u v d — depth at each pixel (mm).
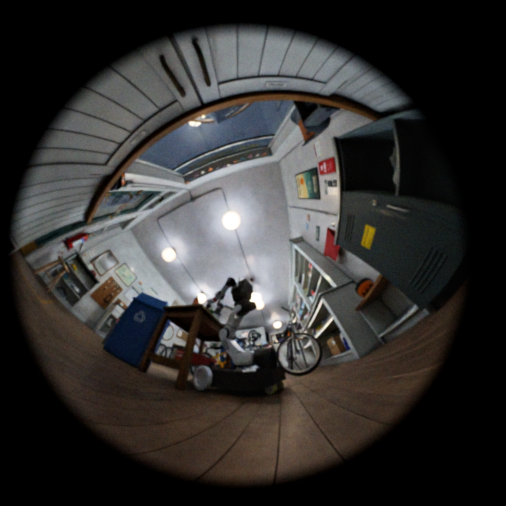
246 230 2787
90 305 965
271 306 4761
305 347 1832
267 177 2077
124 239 2307
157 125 135
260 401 246
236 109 234
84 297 878
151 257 3186
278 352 1230
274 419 95
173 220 2561
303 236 2144
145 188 1012
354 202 421
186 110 129
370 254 395
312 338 1169
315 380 375
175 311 942
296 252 2313
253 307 1089
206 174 1659
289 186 1968
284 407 153
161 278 3619
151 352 538
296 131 693
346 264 1037
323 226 1365
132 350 502
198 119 429
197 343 4178
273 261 3333
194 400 217
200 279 3718
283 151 1327
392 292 383
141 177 735
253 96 118
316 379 389
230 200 2372
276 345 2225
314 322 1503
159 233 2733
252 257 3240
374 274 611
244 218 2616
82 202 162
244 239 2924
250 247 3058
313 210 1470
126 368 274
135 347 539
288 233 2830
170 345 2776
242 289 1327
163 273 3586
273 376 411
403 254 179
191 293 4175
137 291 2421
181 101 93
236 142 1080
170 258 2723
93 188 170
